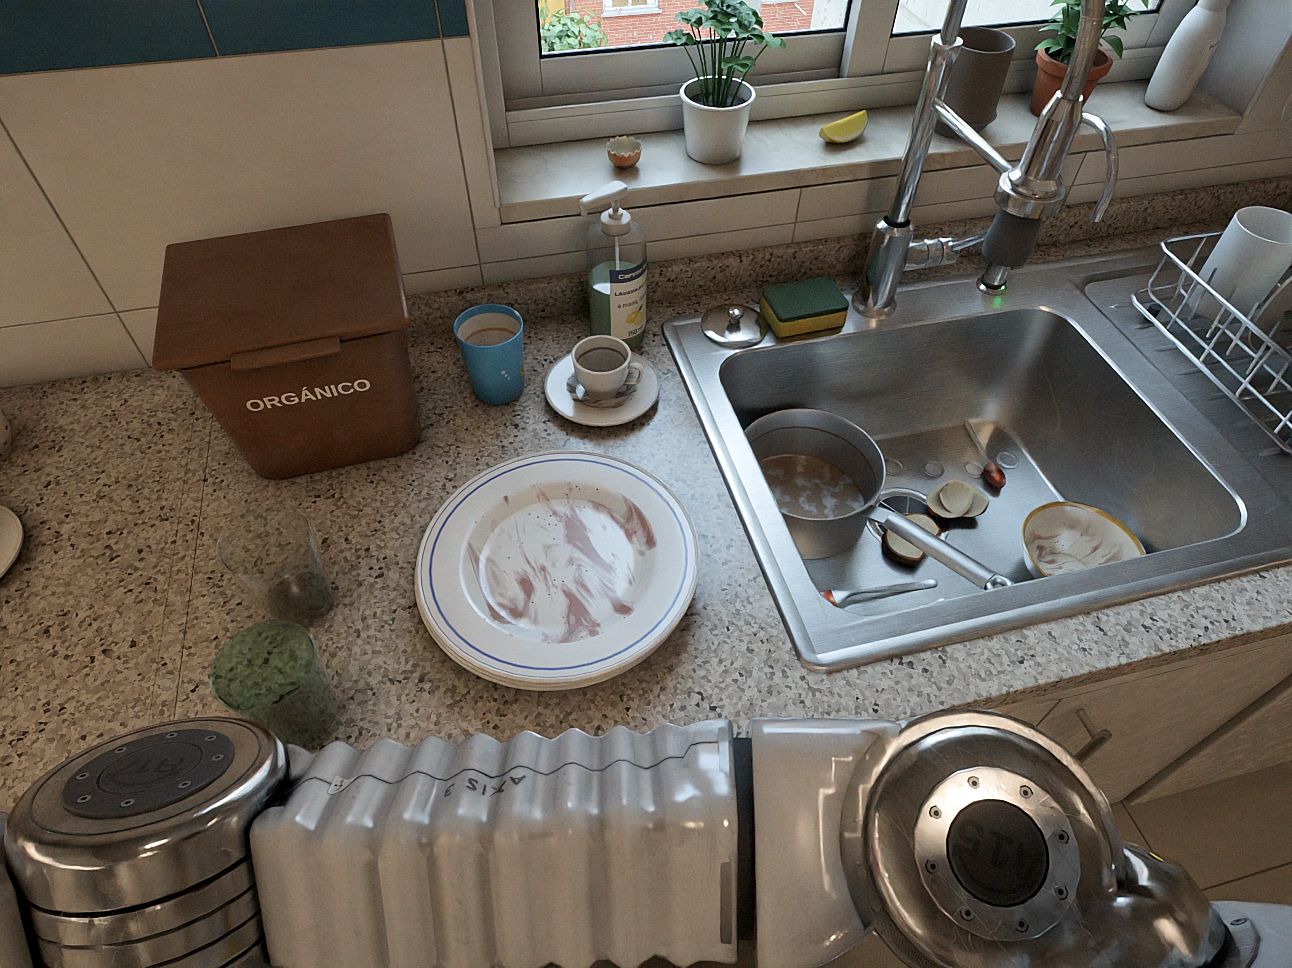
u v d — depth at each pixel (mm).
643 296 931
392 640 719
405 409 811
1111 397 981
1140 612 749
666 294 1035
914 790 287
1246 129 1092
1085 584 765
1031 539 1002
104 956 274
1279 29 1010
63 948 275
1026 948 268
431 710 677
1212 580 770
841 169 982
